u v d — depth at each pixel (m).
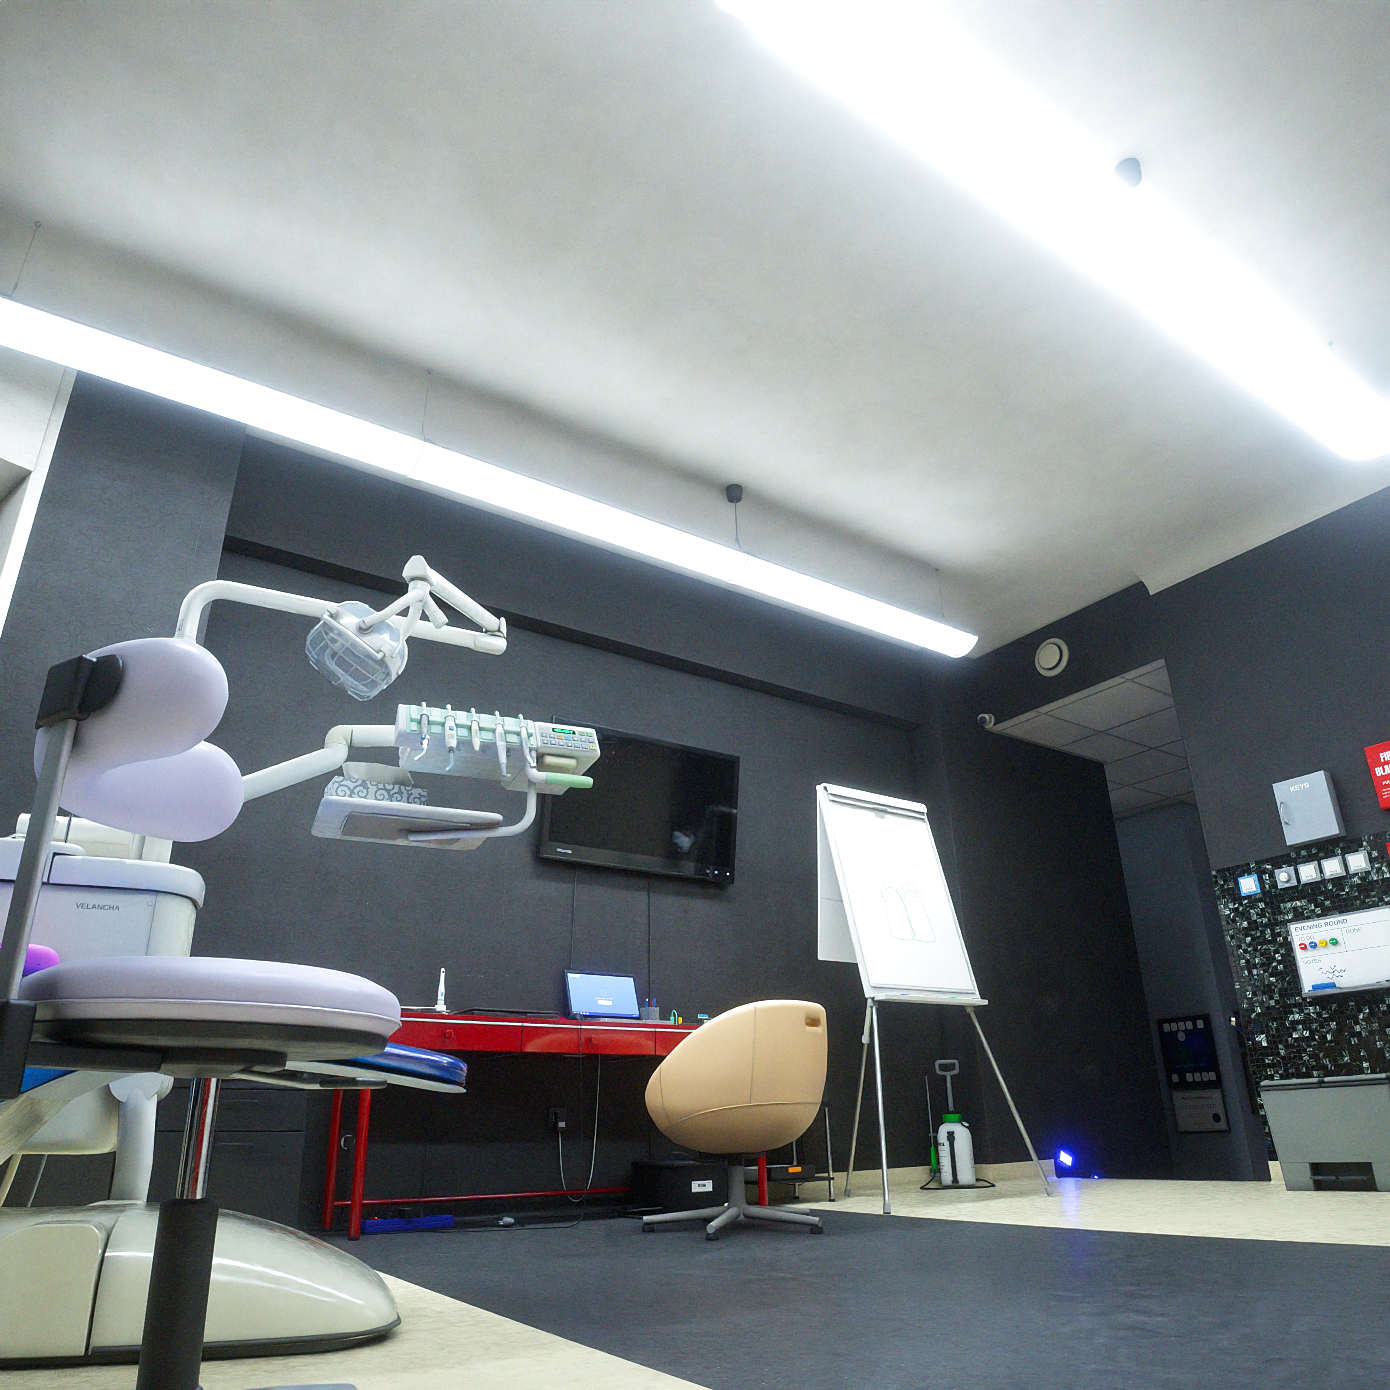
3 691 3.148
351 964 3.890
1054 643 5.978
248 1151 3.082
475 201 3.184
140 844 2.547
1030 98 2.872
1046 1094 5.533
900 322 3.720
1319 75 2.786
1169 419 4.259
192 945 3.588
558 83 2.813
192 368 3.236
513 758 2.654
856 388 4.061
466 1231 3.454
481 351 3.823
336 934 3.896
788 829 5.430
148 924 2.346
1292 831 4.531
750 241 3.359
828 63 2.296
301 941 3.812
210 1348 1.564
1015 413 4.217
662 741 4.940
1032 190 2.613
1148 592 5.520
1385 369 3.958
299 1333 1.626
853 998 5.292
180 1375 0.864
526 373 3.943
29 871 0.860
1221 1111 7.109
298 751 4.052
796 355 3.878
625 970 4.574
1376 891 4.245
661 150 3.026
